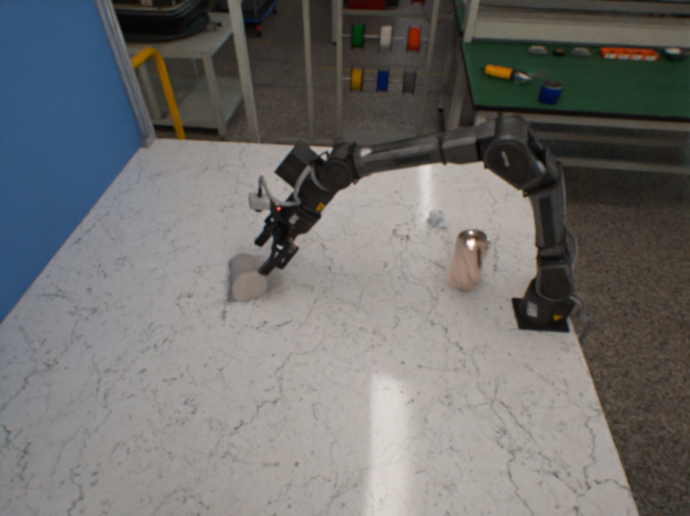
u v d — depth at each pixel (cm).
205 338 84.8
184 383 78.0
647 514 141.4
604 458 69.4
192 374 79.3
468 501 64.8
